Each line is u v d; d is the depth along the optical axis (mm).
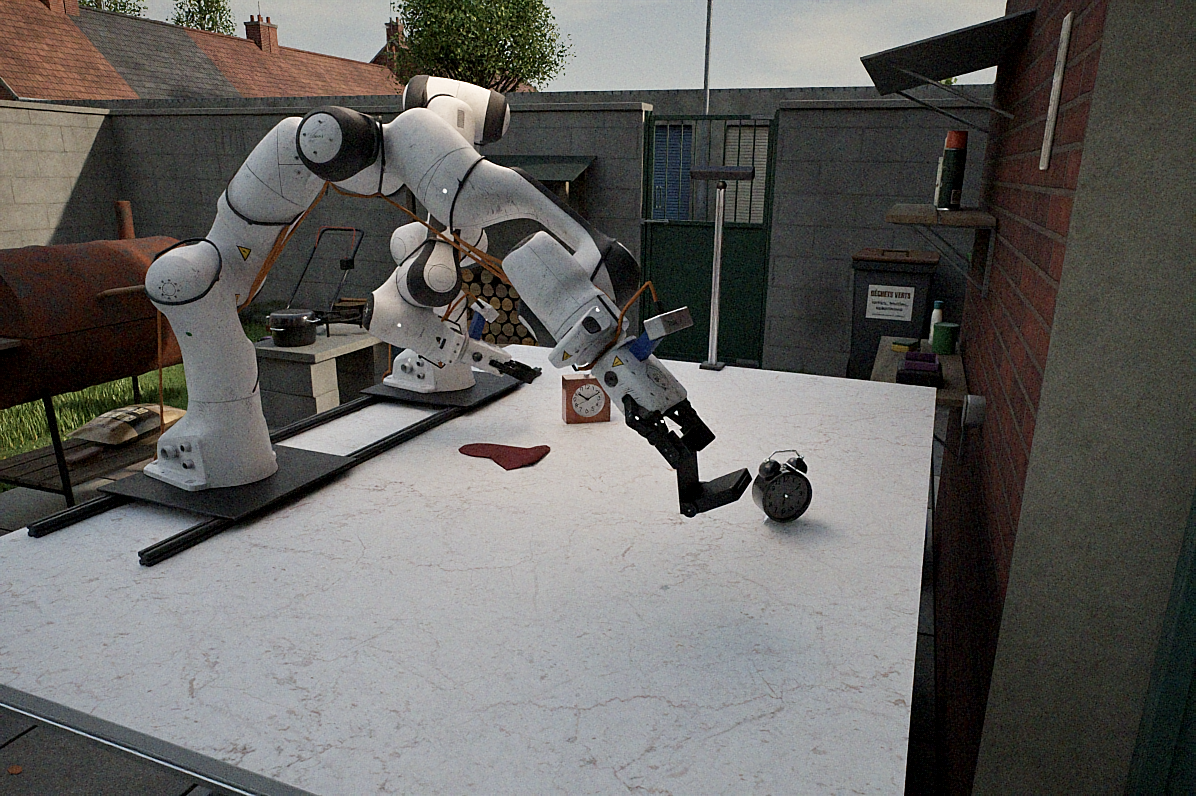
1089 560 1281
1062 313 1205
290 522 1294
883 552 1219
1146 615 1272
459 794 738
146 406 3699
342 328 5049
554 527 1291
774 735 821
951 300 5400
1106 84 1115
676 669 928
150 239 3603
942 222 2224
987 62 2770
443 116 1584
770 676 917
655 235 6051
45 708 868
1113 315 1182
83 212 7347
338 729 821
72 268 3135
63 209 7175
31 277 2981
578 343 1000
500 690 887
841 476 1521
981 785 1441
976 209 2674
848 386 2157
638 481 1485
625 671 923
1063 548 1290
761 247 5786
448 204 1163
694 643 980
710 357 2321
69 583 1098
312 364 4428
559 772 767
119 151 7566
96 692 874
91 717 840
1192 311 1148
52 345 2997
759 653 961
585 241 1164
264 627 1000
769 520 1327
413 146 1165
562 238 1205
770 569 1164
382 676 908
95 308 3145
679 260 6036
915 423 1848
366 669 920
